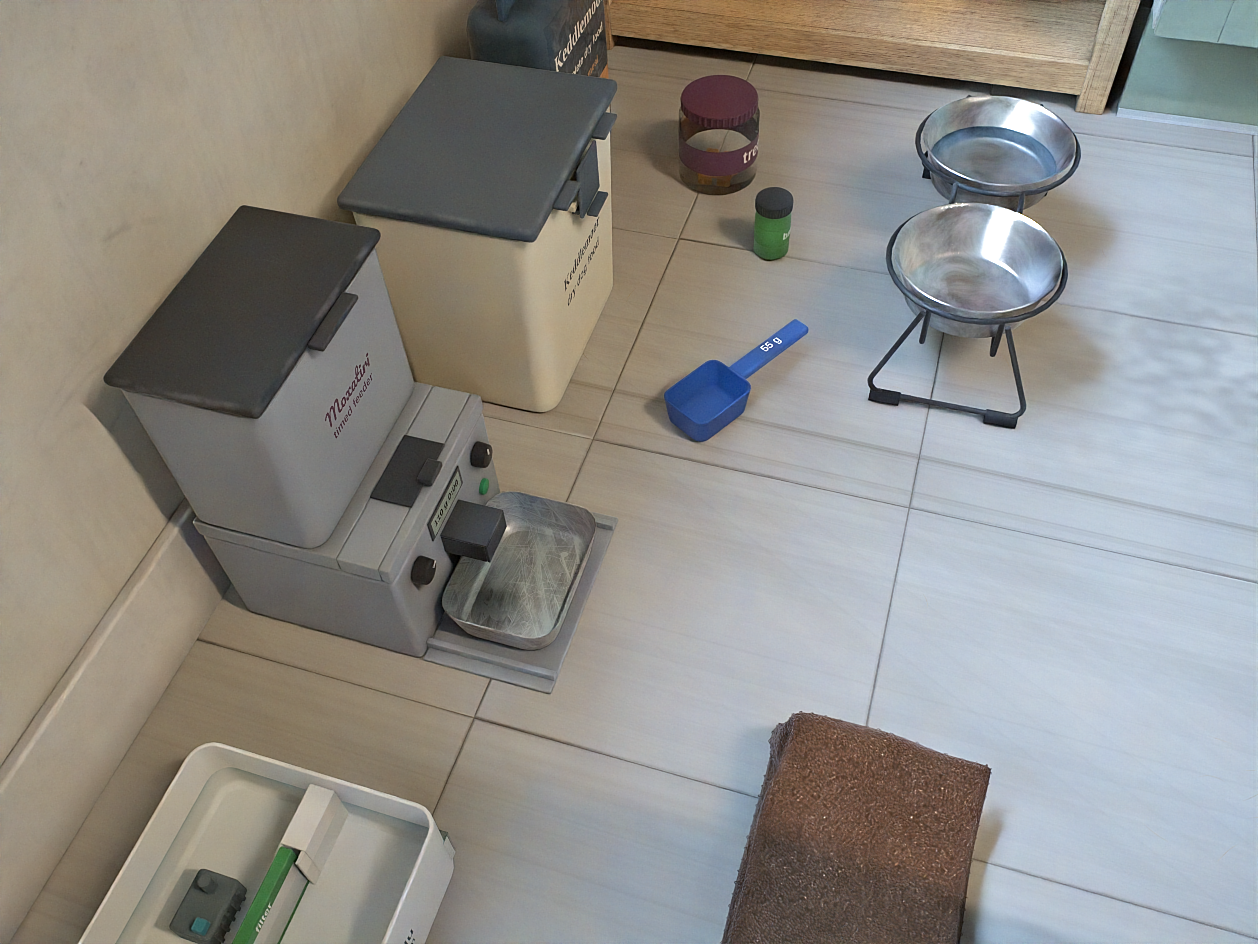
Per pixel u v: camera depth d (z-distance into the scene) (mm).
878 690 980
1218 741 936
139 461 931
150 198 876
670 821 916
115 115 820
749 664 1002
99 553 907
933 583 1045
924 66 1498
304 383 829
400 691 1002
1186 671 977
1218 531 1064
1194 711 954
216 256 875
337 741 975
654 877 889
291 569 955
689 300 1296
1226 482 1099
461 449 999
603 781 941
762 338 1252
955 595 1035
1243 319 1234
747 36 1544
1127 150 1428
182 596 1006
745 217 1382
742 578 1058
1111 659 988
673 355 1242
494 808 931
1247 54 1362
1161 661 984
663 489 1128
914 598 1036
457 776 950
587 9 1277
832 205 1388
